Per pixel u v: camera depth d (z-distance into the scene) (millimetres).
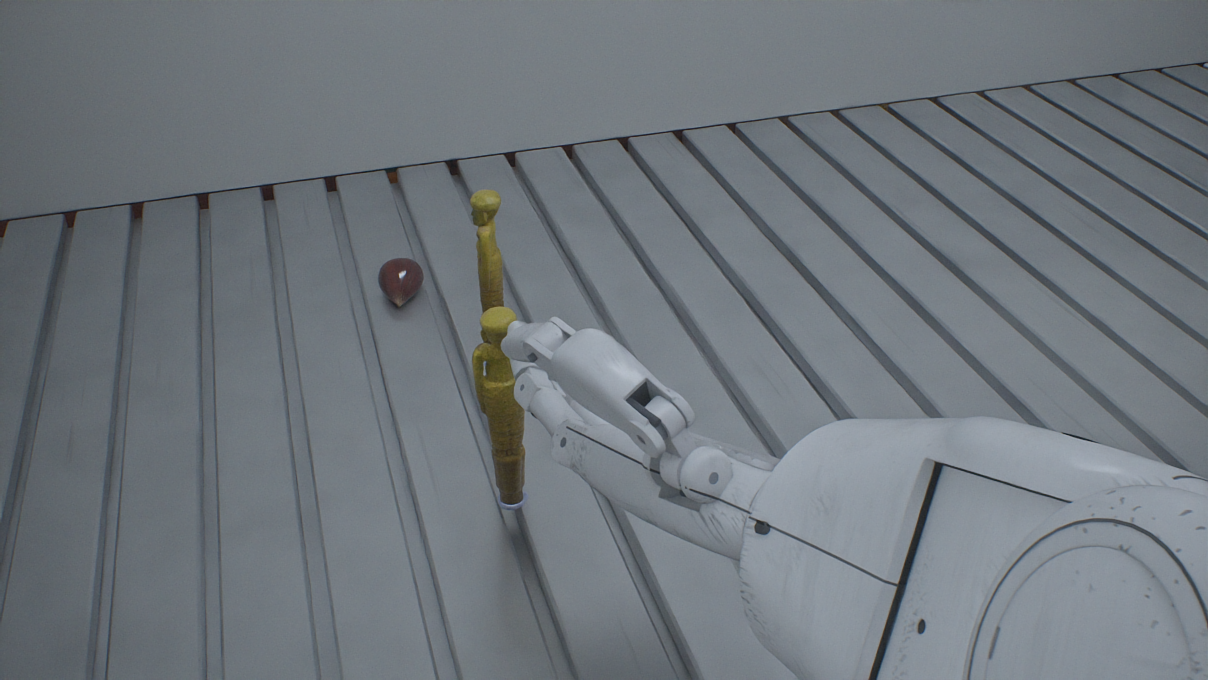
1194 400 644
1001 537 280
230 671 485
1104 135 959
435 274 769
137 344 701
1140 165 897
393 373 671
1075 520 236
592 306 754
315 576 549
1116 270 761
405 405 644
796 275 760
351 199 865
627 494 395
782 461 347
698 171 898
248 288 756
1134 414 627
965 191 862
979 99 1017
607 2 892
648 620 507
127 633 504
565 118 932
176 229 828
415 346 694
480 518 564
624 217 833
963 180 878
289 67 848
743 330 704
